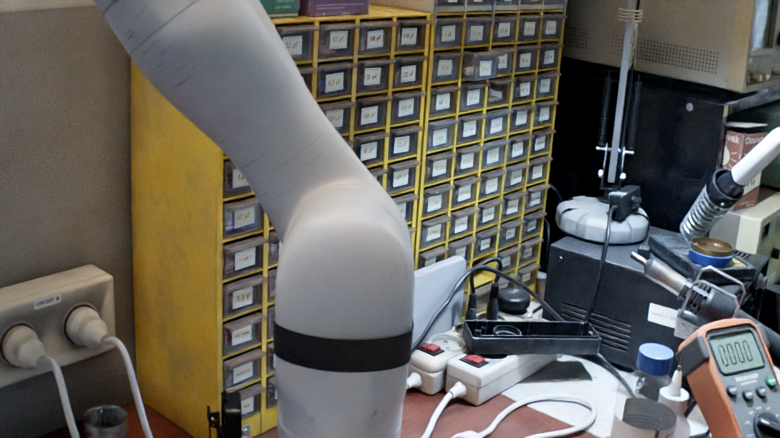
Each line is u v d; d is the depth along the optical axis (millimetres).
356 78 940
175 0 539
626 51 1173
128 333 974
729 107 1255
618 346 1142
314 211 592
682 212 1288
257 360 930
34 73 815
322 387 601
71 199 880
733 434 857
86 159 883
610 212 1154
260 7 583
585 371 1143
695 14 1258
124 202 932
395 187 1057
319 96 919
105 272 889
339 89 925
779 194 1370
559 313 1187
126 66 895
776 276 1442
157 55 552
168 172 876
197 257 867
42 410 904
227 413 833
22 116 816
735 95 1319
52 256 876
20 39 795
